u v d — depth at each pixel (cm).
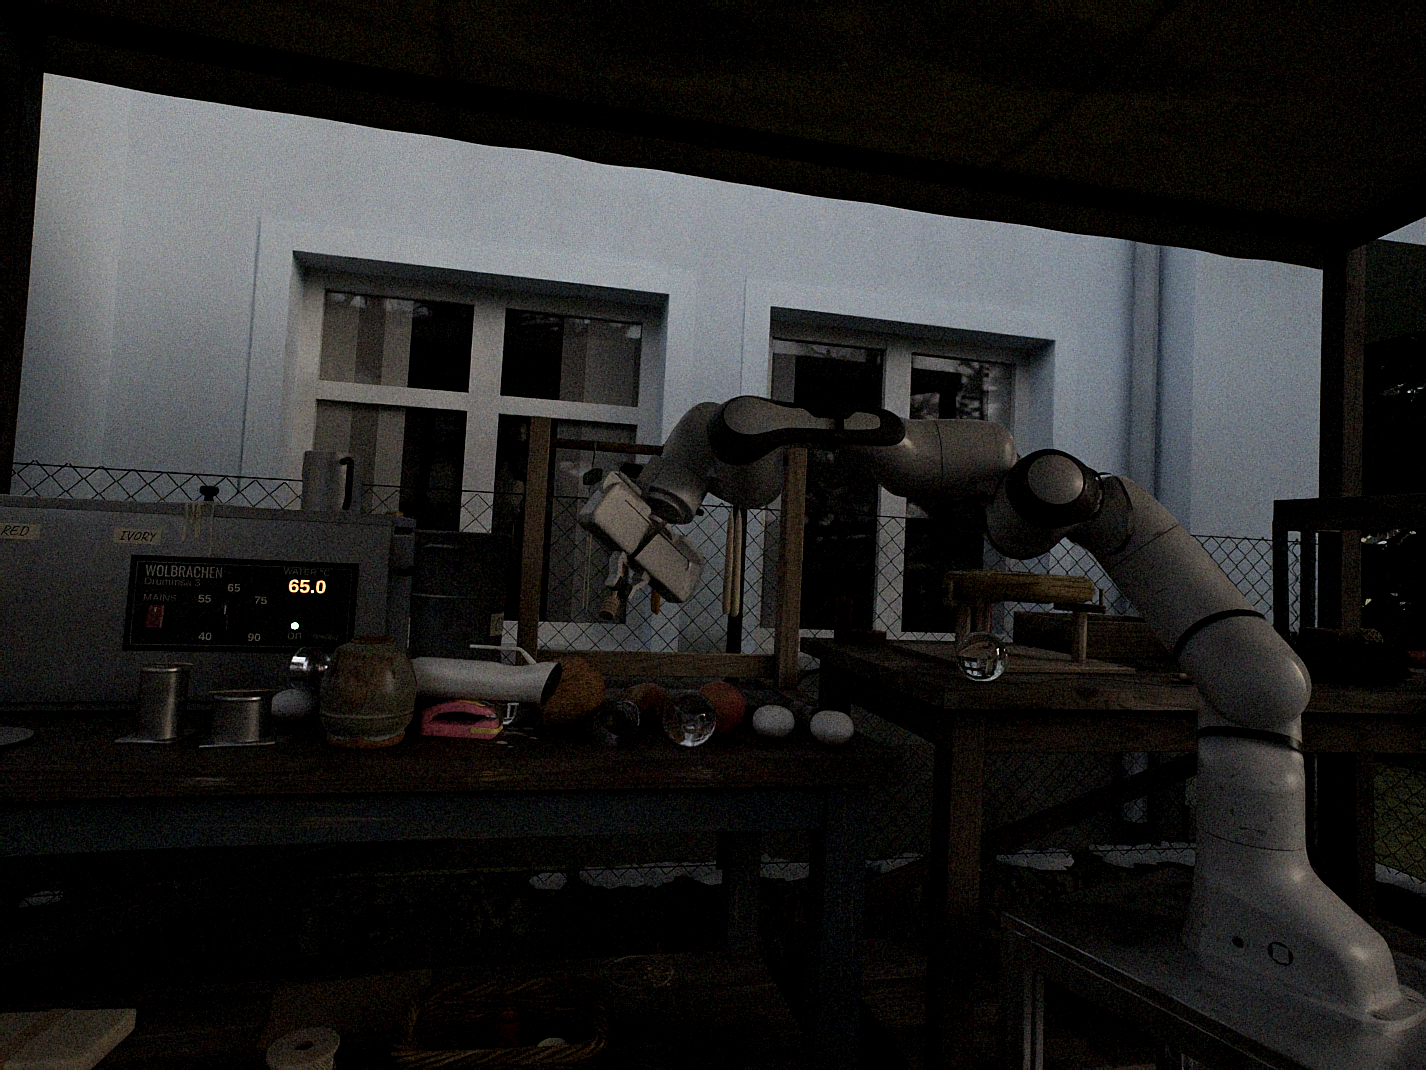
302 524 129.5
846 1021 121.4
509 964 159.5
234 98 175.9
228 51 169.8
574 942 187.7
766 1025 143.2
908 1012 149.6
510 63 172.6
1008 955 109.2
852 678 166.9
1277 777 99.3
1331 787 221.3
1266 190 213.5
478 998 136.2
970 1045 125.6
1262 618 100.6
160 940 168.6
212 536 126.7
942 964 125.6
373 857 159.8
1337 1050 83.8
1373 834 208.0
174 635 124.6
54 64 168.7
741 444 109.0
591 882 195.8
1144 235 225.0
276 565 128.1
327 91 179.2
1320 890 97.3
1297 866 98.4
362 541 131.4
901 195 209.1
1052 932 105.1
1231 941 98.6
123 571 123.9
